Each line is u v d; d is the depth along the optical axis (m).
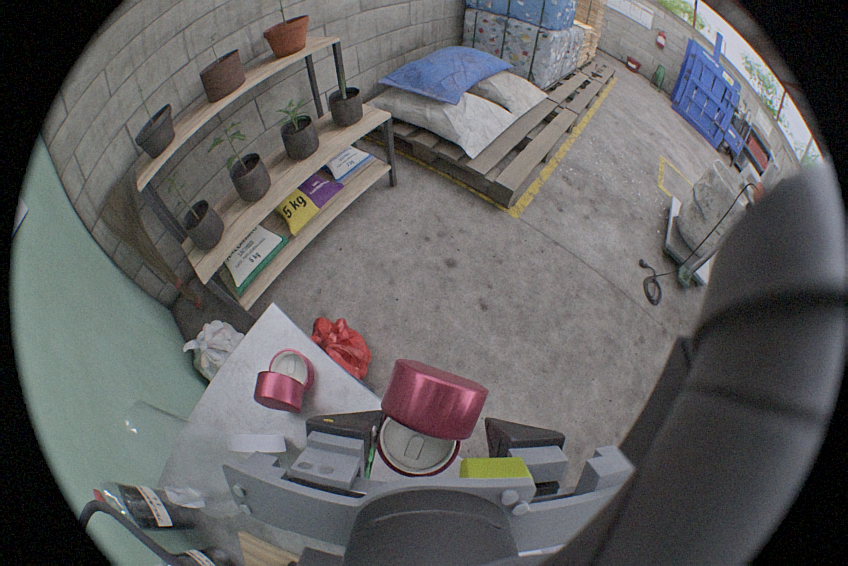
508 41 1.472
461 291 1.219
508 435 0.121
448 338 1.141
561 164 1.554
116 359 0.397
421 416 0.143
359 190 1.240
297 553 0.230
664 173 1.650
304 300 1.190
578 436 0.979
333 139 0.996
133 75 0.232
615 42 2.663
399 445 0.187
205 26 0.401
